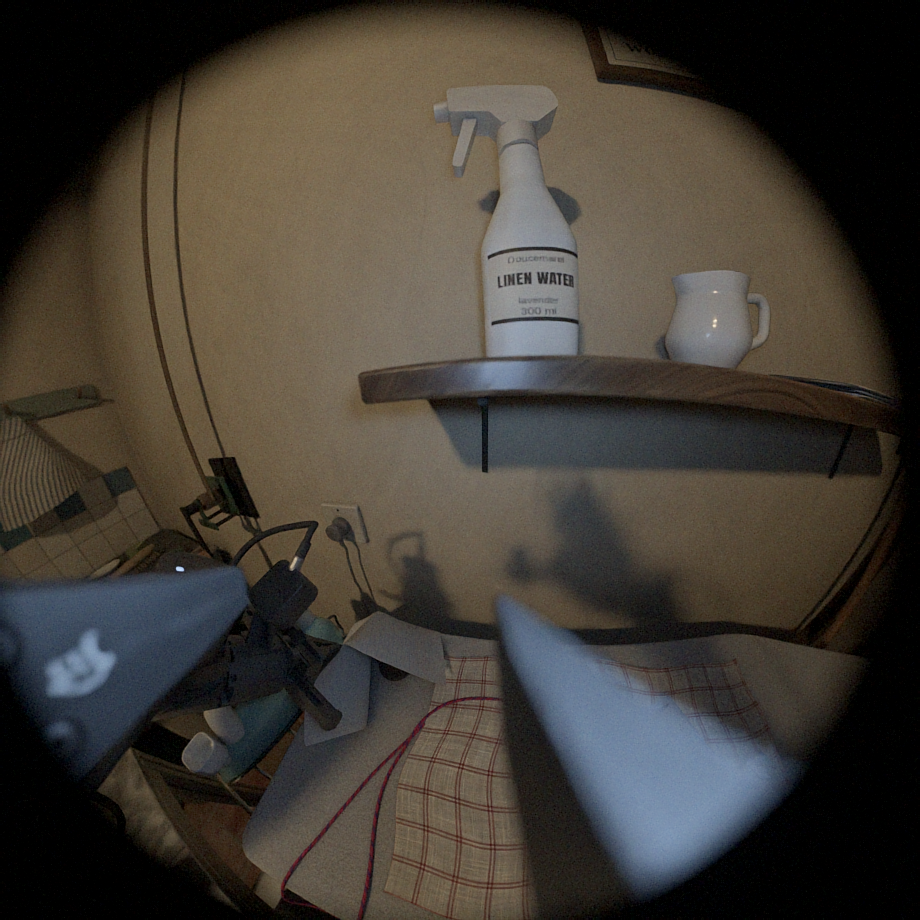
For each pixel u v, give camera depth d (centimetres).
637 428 22.5
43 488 25.5
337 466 35.1
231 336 29.4
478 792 14.8
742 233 9.5
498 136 8.6
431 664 27.8
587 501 27.8
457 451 29.3
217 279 25.4
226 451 41.3
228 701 10.2
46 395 26.7
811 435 13.9
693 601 30.1
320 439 33.7
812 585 20.1
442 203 17.3
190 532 69.5
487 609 41.8
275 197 18.7
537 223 10.4
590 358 9.8
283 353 28.8
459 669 29.3
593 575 32.6
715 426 19.3
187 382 36.3
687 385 8.7
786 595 23.3
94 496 44.6
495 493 30.6
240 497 44.7
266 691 12.8
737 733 10.4
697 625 32.2
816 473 14.9
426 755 19.0
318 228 20.4
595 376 10.1
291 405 32.3
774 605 25.1
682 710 16.4
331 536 36.4
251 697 11.7
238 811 32.1
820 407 5.6
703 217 10.6
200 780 16.9
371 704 25.0
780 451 16.7
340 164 16.2
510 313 13.4
